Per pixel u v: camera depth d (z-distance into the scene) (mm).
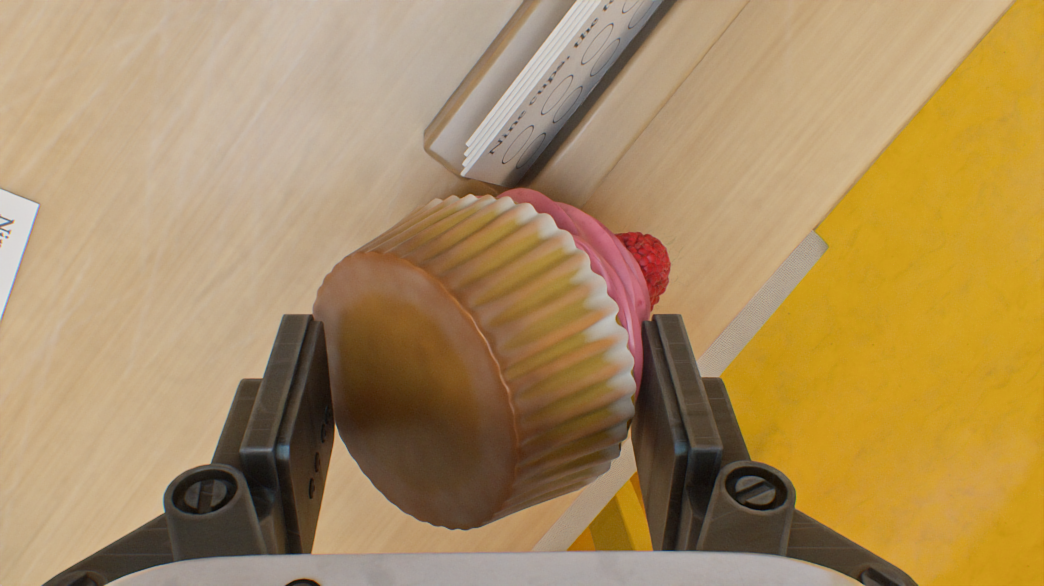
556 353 159
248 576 107
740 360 1273
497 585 107
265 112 259
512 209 170
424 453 173
